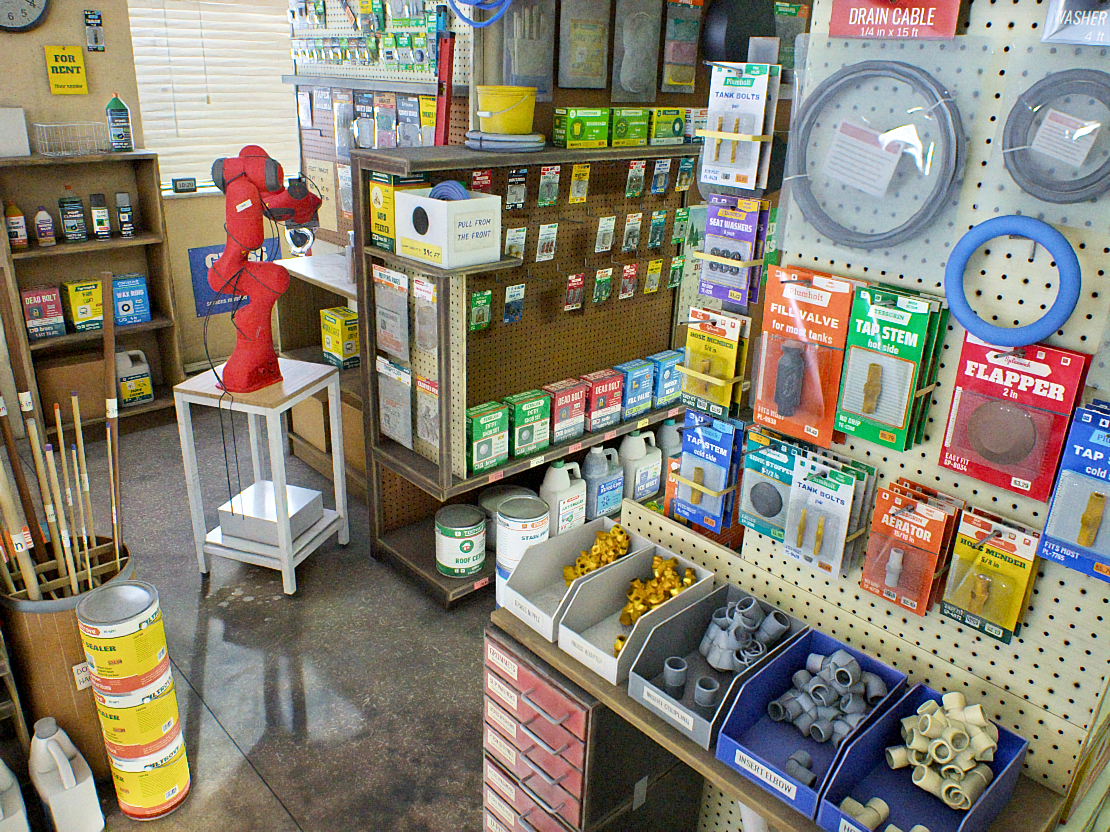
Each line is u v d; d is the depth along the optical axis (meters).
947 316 1.061
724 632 1.279
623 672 1.282
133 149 3.780
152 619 1.872
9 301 1.927
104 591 1.909
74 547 2.062
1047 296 0.980
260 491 3.062
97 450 3.892
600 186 3.345
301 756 2.231
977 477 1.055
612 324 3.639
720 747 1.136
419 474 2.752
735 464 1.360
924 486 1.137
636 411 3.254
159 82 4.071
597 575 1.374
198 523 2.893
